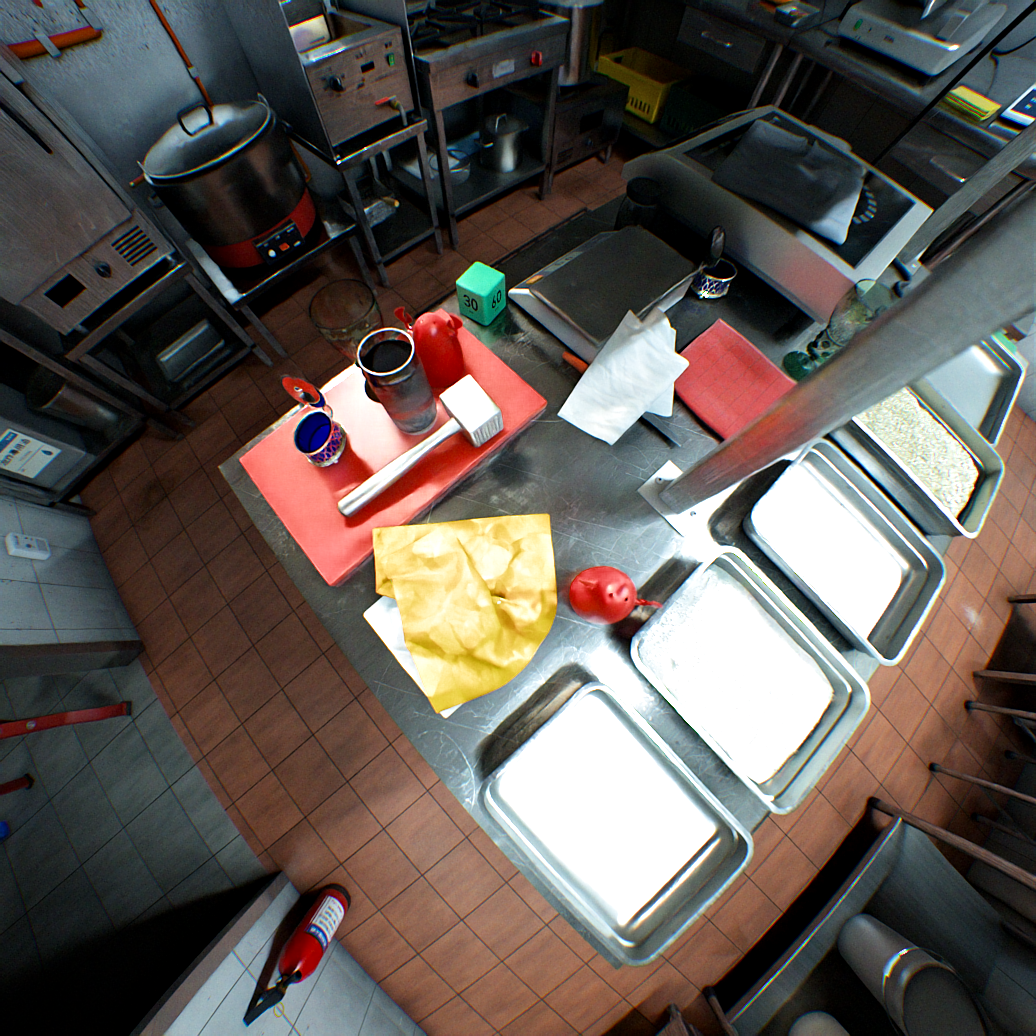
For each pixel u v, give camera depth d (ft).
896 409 1.507
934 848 2.801
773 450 0.899
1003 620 3.837
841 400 0.674
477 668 1.312
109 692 3.663
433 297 5.102
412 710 1.320
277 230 3.531
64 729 3.518
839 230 1.388
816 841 3.269
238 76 3.133
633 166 1.753
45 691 3.627
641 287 1.592
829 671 1.290
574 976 2.970
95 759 3.448
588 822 1.213
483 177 4.977
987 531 4.166
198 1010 1.786
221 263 3.718
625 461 1.581
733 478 1.090
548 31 3.320
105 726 3.557
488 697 1.333
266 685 3.733
